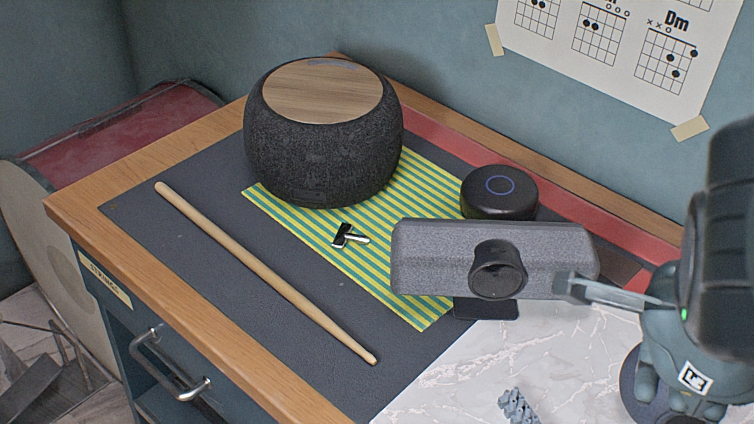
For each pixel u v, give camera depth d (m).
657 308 0.481
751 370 0.456
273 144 0.908
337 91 0.949
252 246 0.929
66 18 1.679
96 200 0.990
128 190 1.000
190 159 1.053
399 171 1.043
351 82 0.966
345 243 0.925
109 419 1.661
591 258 0.791
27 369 1.645
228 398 0.868
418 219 0.830
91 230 0.947
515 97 1.086
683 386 0.482
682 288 0.374
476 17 1.065
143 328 0.964
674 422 0.694
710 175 0.295
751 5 0.805
